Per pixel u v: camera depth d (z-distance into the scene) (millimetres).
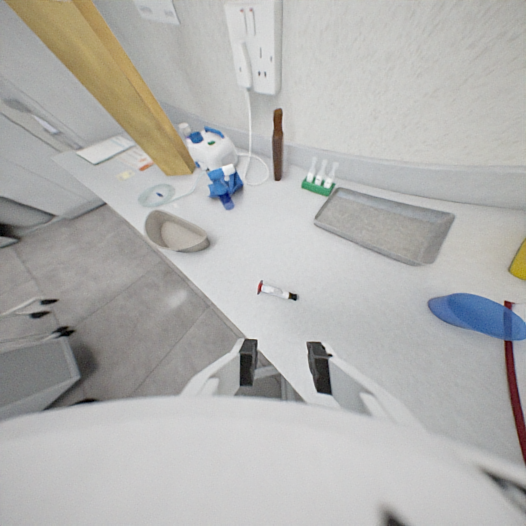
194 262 349
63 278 1504
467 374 211
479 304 243
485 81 246
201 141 467
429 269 272
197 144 463
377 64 274
